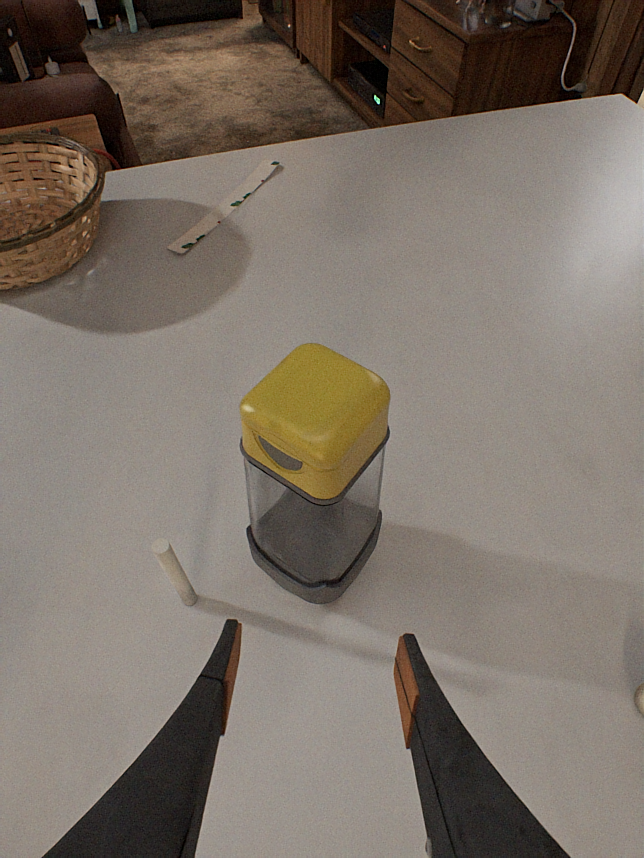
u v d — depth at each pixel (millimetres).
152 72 2758
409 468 483
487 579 425
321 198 731
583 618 409
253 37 3070
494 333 588
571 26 1680
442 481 477
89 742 351
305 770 346
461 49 1632
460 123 873
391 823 331
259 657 386
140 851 84
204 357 554
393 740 358
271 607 408
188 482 469
